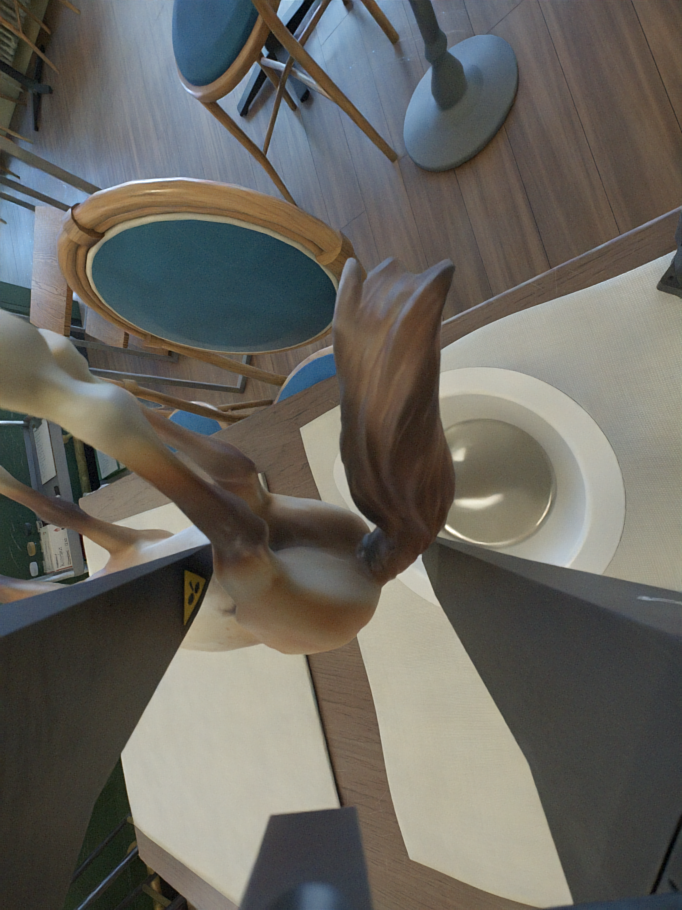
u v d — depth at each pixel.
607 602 0.051
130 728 0.070
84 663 0.058
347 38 1.110
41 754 0.051
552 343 0.224
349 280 0.066
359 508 0.089
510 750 0.254
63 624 0.054
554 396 0.170
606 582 0.059
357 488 0.083
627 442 0.206
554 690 0.059
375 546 0.105
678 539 0.196
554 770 0.060
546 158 0.829
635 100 0.735
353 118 0.908
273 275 0.371
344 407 0.074
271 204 0.294
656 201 0.725
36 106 2.565
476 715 0.267
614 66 0.750
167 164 1.709
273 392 1.390
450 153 0.927
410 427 0.068
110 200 0.290
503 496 0.231
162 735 0.543
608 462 0.160
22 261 3.017
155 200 0.286
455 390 0.197
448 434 0.249
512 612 0.068
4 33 2.412
